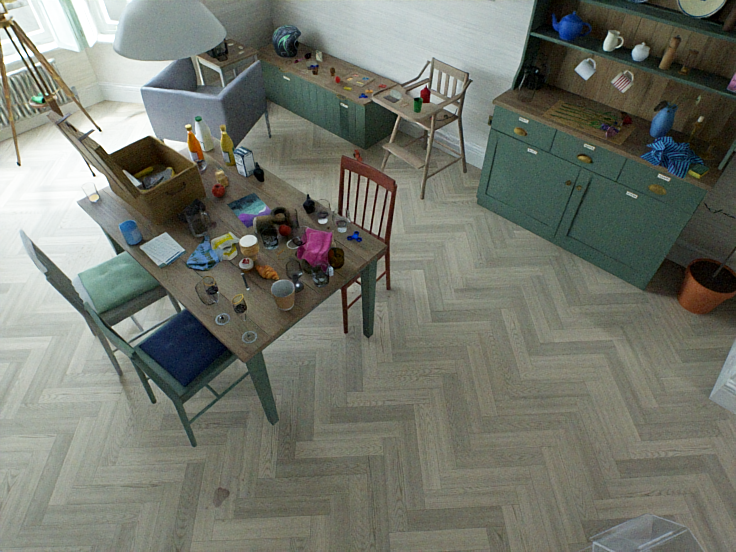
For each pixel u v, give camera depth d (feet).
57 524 7.224
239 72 16.220
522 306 10.154
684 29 8.446
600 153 9.315
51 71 12.616
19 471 7.759
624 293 10.404
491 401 8.665
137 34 5.477
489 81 11.862
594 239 10.502
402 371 9.083
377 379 8.966
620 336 9.634
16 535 7.109
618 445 8.105
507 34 10.882
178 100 11.695
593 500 7.501
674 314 10.015
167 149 8.697
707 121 8.986
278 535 7.158
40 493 7.529
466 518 7.328
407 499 7.517
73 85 15.266
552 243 11.460
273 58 14.890
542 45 10.351
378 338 9.592
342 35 14.384
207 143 9.628
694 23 7.952
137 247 7.850
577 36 9.429
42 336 9.583
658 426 8.334
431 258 11.107
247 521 7.287
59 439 8.137
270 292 7.207
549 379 8.971
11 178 13.165
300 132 14.756
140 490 7.582
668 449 8.053
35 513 7.325
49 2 13.116
